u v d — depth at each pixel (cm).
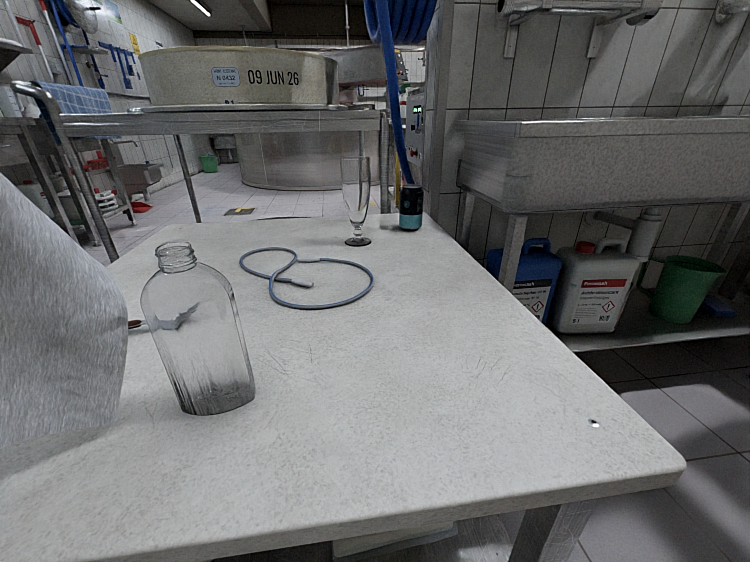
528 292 98.6
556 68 96.8
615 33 94.7
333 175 429.7
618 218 109.4
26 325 23.0
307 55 91.0
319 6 623.7
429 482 25.2
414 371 36.2
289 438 28.9
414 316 46.2
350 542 48.8
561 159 70.6
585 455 27.0
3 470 26.6
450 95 96.3
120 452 27.9
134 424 30.4
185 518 23.2
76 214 249.0
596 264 94.1
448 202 111.0
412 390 33.7
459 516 24.7
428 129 107.1
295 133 404.0
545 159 70.1
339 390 33.9
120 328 26.9
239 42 632.2
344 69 430.2
